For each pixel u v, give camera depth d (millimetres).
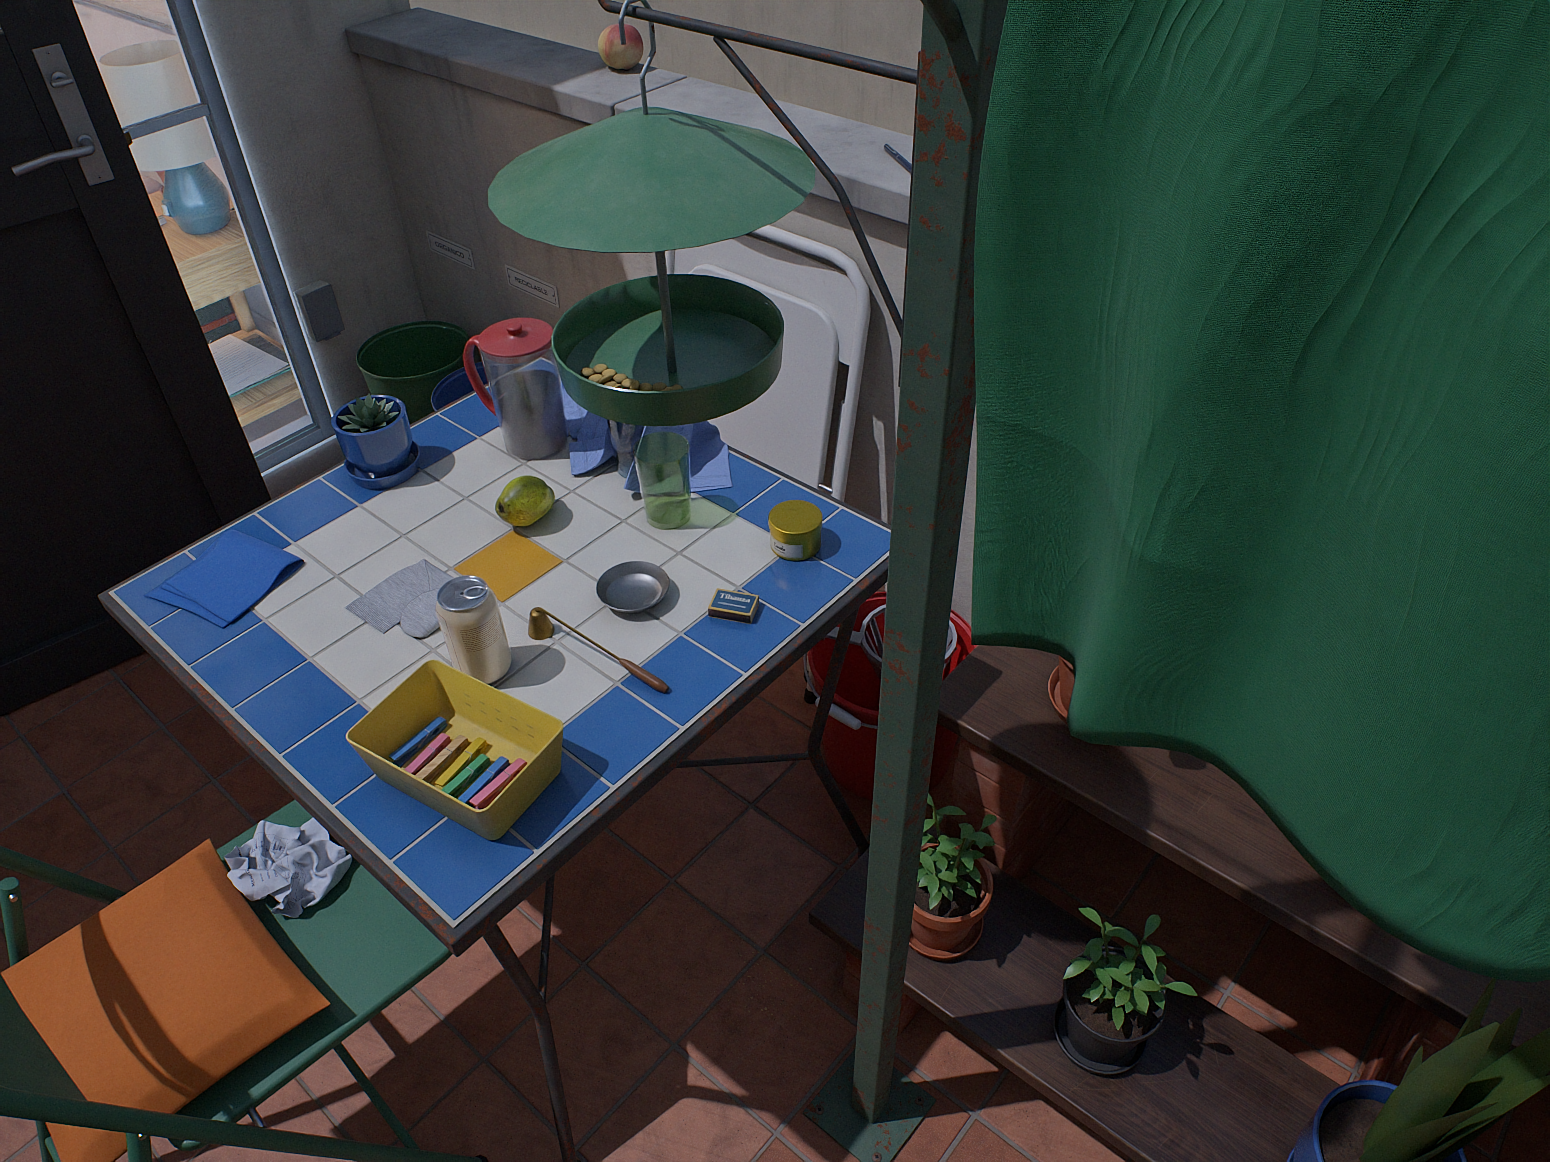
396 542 1416
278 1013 1165
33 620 2111
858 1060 1447
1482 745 241
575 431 1594
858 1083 1494
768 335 960
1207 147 229
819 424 1832
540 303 2329
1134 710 325
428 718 1180
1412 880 271
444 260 2497
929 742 992
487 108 2086
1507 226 202
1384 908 282
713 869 1876
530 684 1227
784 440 1901
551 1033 1395
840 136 1691
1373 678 257
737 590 1338
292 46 2164
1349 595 259
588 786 1121
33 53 1612
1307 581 276
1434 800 256
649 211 744
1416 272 223
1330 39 202
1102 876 1851
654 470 1478
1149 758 1484
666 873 1874
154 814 1978
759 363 867
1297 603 282
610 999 1704
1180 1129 1348
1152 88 242
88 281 1855
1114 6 238
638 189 752
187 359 2014
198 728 2129
